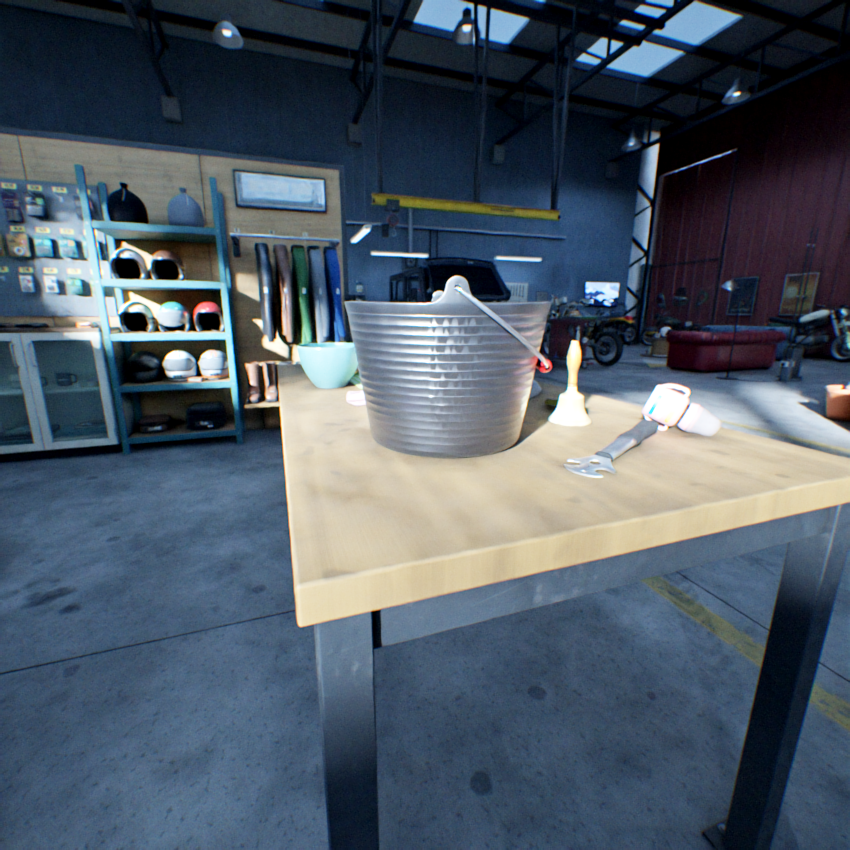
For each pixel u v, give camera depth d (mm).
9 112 8380
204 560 1728
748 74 10368
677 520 460
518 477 551
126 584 1574
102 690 1130
